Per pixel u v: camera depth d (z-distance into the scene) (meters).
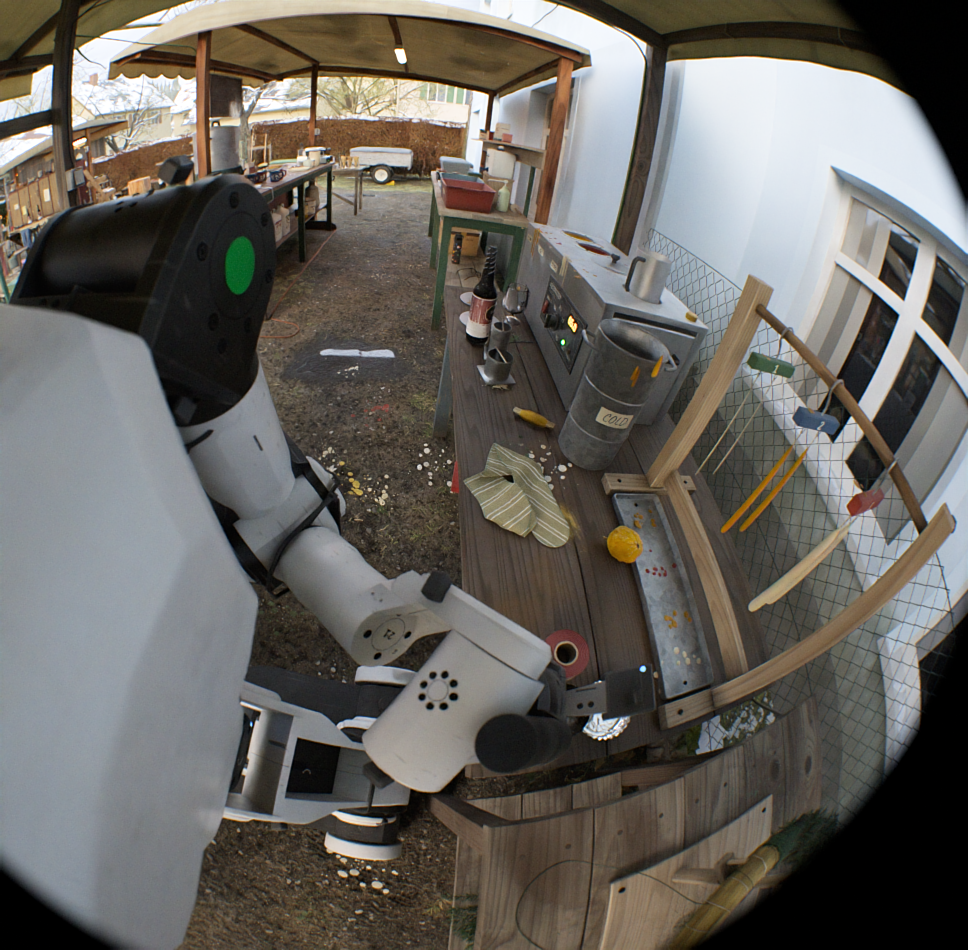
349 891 0.457
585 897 0.131
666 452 0.674
